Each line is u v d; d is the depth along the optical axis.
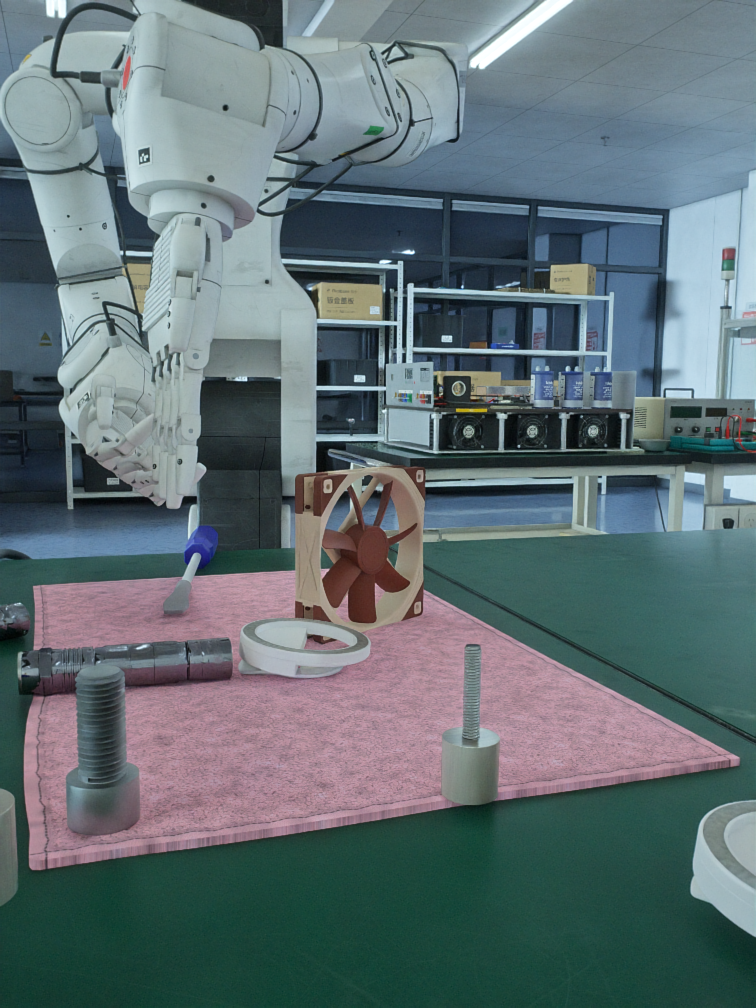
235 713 0.534
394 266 7.818
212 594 0.832
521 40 4.689
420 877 0.367
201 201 0.587
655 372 9.331
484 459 2.490
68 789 0.391
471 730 0.426
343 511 7.344
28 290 8.820
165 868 0.372
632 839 0.400
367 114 0.875
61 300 1.241
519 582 0.917
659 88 5.422
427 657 0.648
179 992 0.297
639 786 0.453
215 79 0.587
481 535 3.094
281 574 0.922
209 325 0.573
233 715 0.531
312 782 0.443
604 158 7.108
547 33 4.592
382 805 0.420
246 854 0.384
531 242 8.730
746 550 1.110
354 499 0.691
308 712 0.537
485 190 8.329
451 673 0.612
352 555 0.703
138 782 0.401
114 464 0.802
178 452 0.565
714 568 0.998
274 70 0.603
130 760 0.467
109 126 6.361
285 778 0.447
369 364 7.950
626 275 9.871
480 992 0.298
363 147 0.942
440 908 0.346
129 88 0.584
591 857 0.384
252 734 0.503
